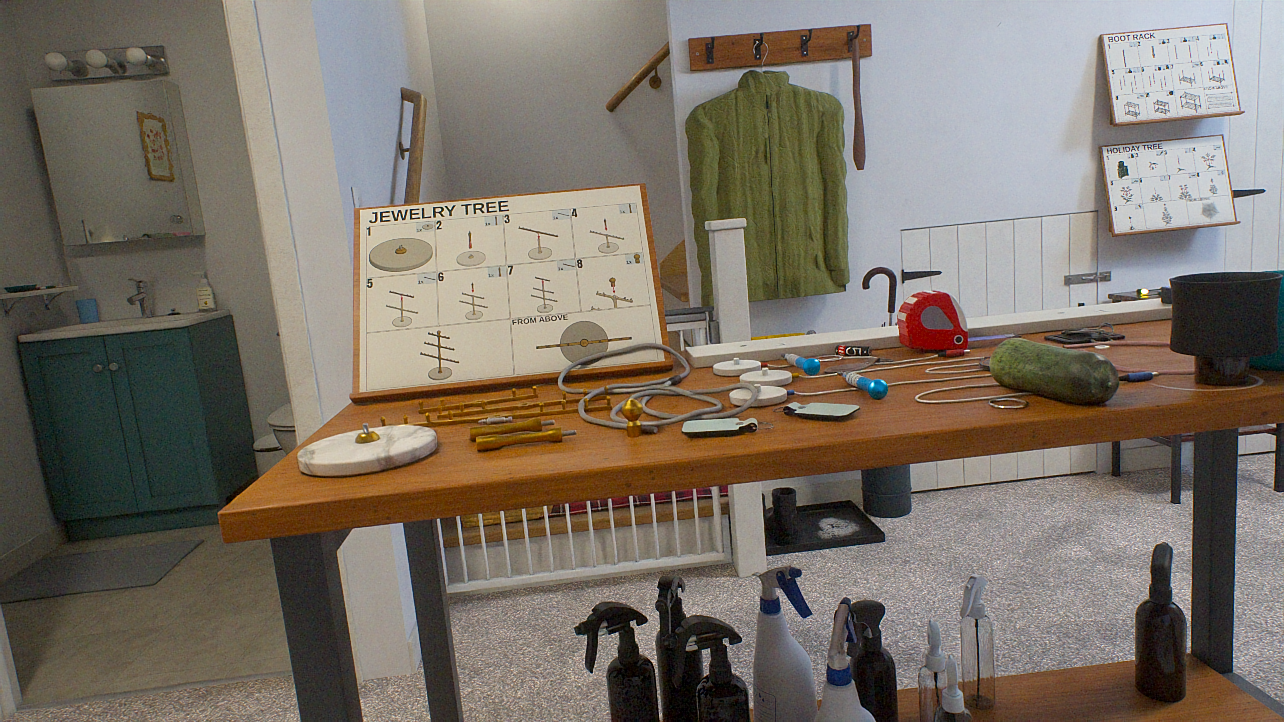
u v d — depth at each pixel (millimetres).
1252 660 1861
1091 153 2891
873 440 768
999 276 2936
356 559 2059
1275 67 2899
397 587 2080
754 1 2714
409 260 1228
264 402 3774
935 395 903
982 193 2881
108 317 3659
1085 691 1400
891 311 2638
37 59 3472
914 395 912
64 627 2592
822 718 1126
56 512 3320
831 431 801
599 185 3745
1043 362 834
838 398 930
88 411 3276
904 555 2541
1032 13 2797
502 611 2414
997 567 2409
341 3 2124
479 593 2546
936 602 2237
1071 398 809
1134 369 920
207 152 3584
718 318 2376
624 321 1200
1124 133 2890
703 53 2708
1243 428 2776
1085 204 2919
